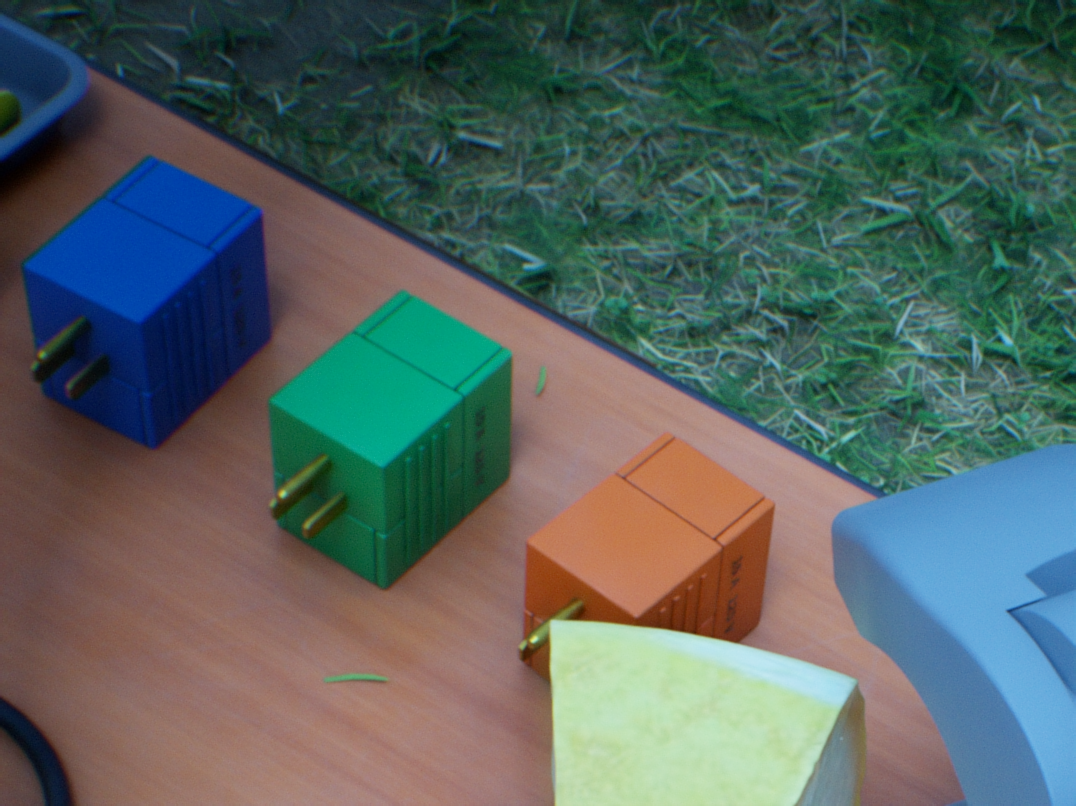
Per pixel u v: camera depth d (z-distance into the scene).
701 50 2.190
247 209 0.844
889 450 1.939
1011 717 0.520
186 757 0.779
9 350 0.869
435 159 2.075
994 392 1.987
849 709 0.683
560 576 0.772
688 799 0.649
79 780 0.770
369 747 0.788
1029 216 2.086
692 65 2.177
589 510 0.782
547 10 2.199
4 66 0.937
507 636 0.819
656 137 2.119
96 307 0.813
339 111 2.096
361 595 0.823
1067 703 0.521
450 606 0.824
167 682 0.795
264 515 0.838
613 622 0.768
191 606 0.813
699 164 2.105
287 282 0.902
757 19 2.222
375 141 2.079
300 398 0.796
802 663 0.682
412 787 0.781
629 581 0.767
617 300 2.003
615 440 0.875
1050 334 2.031
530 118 2.116
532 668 0.811
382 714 0.796
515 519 0.849
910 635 0.554
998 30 2.227
